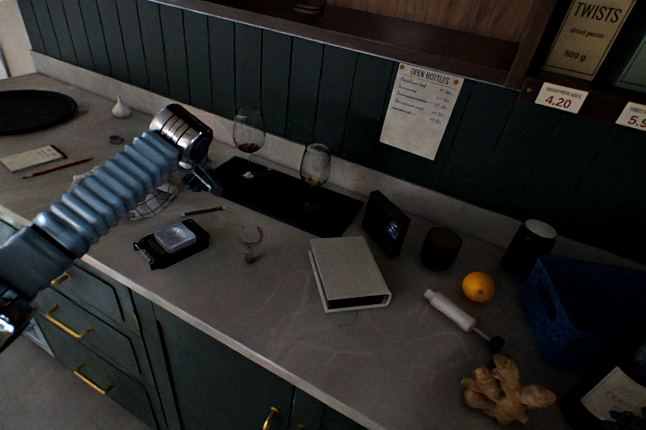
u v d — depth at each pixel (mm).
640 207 782
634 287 793
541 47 730
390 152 990
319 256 800
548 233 804
